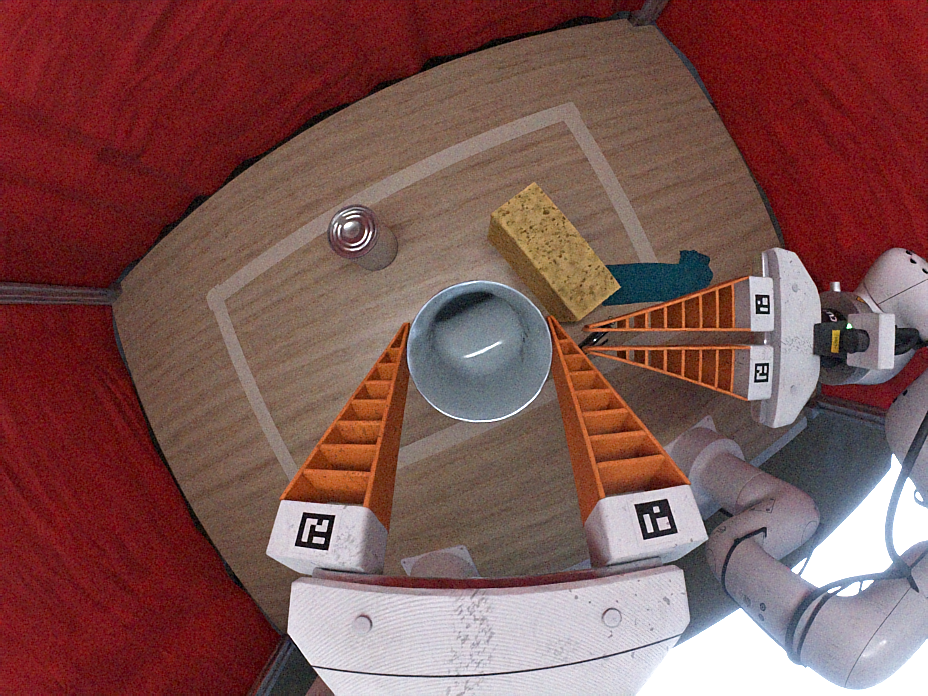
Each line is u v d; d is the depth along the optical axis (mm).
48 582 197
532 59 482
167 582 412
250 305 523
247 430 540
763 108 378
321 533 102
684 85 479
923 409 109
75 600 228
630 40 473
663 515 98
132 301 524
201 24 212
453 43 454
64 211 282
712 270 508
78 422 378
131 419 509
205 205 508
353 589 85
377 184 505
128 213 406
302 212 510
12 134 128
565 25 513
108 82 191
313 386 532
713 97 473
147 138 304
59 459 314
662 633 68
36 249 281
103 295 486
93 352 461
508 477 540
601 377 155
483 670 67
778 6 230
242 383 533
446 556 535
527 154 499
